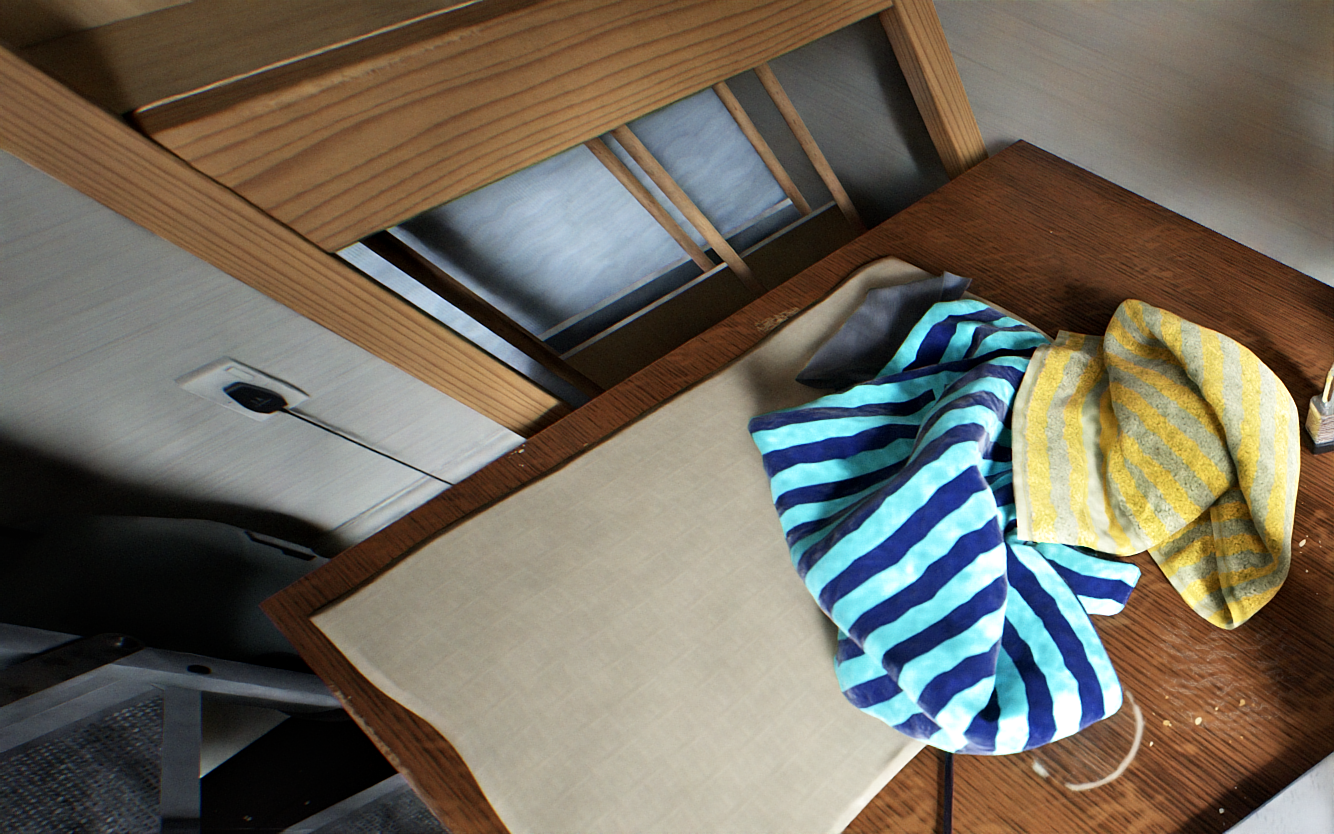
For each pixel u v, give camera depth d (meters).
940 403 0.328
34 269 0.799
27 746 0.650
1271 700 0.329
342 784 1.101
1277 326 0.461
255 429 1.009
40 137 0.254
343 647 0.321
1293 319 0.465
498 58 0.339
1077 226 0.507
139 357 0.892
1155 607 0.351
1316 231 0.481
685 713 0.313
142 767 0.647
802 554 0.284
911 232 0.495
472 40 0.329
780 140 0.908
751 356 0.426
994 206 0.515
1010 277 0.475
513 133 0.358
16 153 0.252
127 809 0.628
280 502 1.072
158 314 0.886
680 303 0.689
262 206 0.305
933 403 0.364
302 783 1.099
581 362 0.646
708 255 0.766
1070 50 0.483
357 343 0.350
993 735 0.266
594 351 0.650
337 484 1.115
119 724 0.664
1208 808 0.302
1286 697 0.330
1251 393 0.344
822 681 0.323
